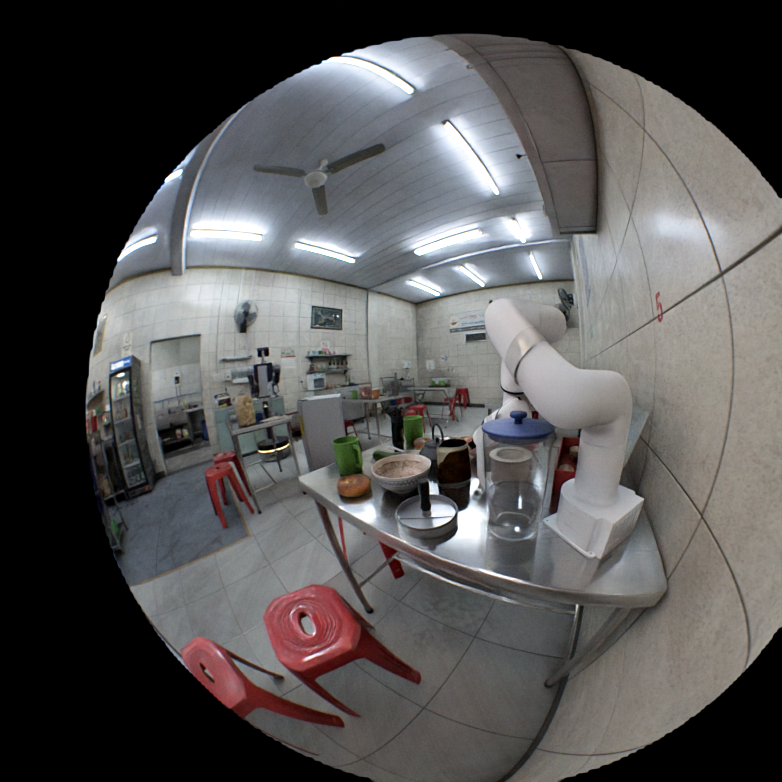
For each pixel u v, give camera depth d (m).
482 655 0.522
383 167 1.242
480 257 3.637
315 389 3.688
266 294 2.640
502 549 0.321
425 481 0.392
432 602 0.806
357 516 0.403
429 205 2.067
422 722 0.196
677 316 0.252
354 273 3.802
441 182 1.637
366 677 0.360
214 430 2.075
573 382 0.236
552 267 3.966
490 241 3.094
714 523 0.127
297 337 3.445
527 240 2.991
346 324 4.471
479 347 5.914
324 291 3.779
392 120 0.619
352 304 4.519
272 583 0.676
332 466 0.646
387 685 0.345
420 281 4.815
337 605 0.392
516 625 0.658
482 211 2.252
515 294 5.183
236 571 0.618
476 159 1.246
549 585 0.235
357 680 0.333
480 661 0.493
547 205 0.681
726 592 0.055
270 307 2.788
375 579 0.916
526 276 4.595
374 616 0.683
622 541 0.285
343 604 0.404
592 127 0.181
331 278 3.765
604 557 0.263
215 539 0.754
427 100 0.441
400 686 0.352
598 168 0.363
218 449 2.131
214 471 0.975
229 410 2.115
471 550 0.322
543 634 0.588
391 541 0.358
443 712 0.253
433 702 0.296
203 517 0.885
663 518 0.272
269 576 0.714
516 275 4.573
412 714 0.228
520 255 3.569
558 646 0.510
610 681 0.131
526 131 0.277
